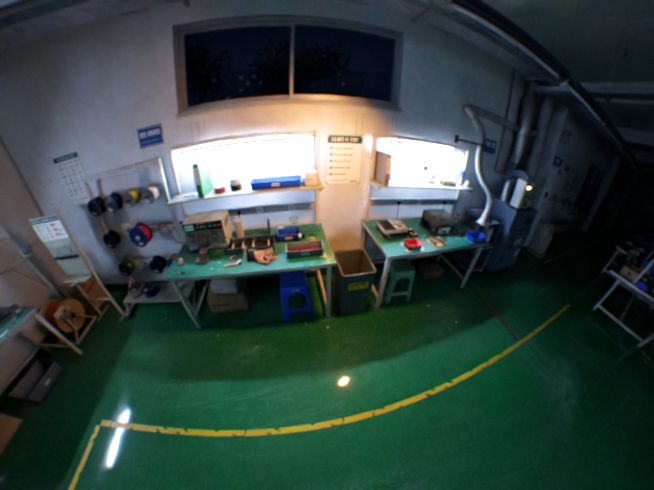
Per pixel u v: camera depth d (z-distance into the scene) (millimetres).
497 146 2293
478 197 2719
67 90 828
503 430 1042
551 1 672
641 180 4673
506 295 2446
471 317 2167
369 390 1524
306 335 1999
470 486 759
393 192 2373
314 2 1101
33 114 770
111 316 1749
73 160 1152
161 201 1758
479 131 1735
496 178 2601
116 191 1514
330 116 1767
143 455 774
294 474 921
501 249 2528
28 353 890
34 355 940
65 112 909
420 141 2003
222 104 1479
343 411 1365
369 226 2320
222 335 1888
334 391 1515
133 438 842
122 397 1067
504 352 1696
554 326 1856
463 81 1727
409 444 1103
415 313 2266
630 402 816
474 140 2185
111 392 1062
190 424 1084
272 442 1106
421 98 1801
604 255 3530
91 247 1689
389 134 1904
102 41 760
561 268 2985
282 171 1964
